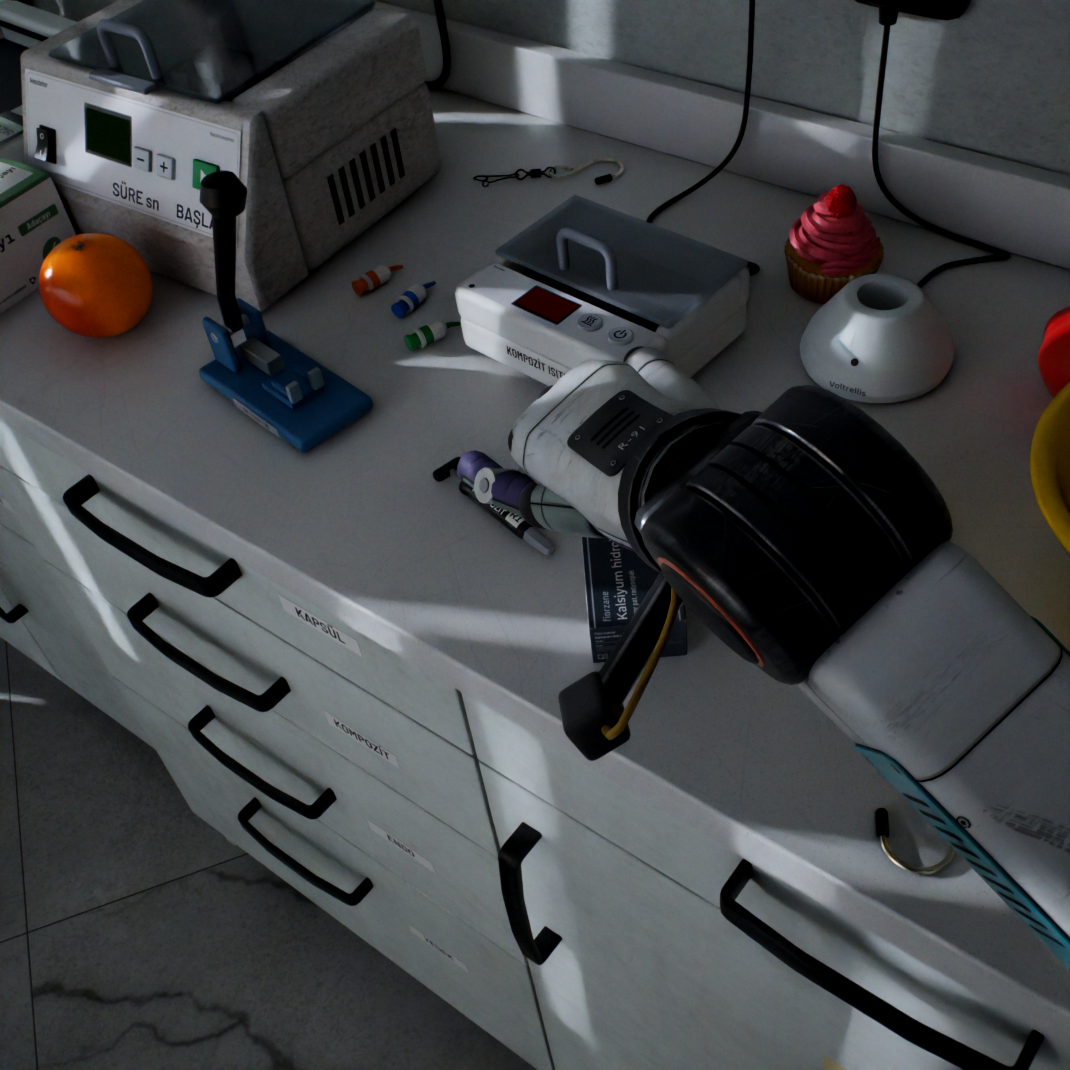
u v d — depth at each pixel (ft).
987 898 1.776
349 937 4.948
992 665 1.155
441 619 2.234
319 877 3.954
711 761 1.976
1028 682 1.153
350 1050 4.635
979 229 2.832
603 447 1.579
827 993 2.328
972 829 1.158
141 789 5.530
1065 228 2.700
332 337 2.851
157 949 4.990
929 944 1.762
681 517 1.199
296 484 2.518
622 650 1.414
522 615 2.222
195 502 2.510
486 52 3.427
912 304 2.459
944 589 1.171
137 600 3.519
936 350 2.480
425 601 2.267
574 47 3.309
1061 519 1.825
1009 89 2.646
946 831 1.235
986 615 1.159
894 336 2.444
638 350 1.728
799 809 1.902
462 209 3.176
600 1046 3.526
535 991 3.620
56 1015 4.839
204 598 3.126
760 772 1.954
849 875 1.820
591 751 1.369
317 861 4.223
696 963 2.646
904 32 2.709
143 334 2.930
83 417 2.734
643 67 3.210
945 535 1.206
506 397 2.644
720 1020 2.781
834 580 1.159
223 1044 4.697
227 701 3.618
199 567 2.994
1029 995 1.684
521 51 3.345
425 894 3.638
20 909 5.173
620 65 3.218
